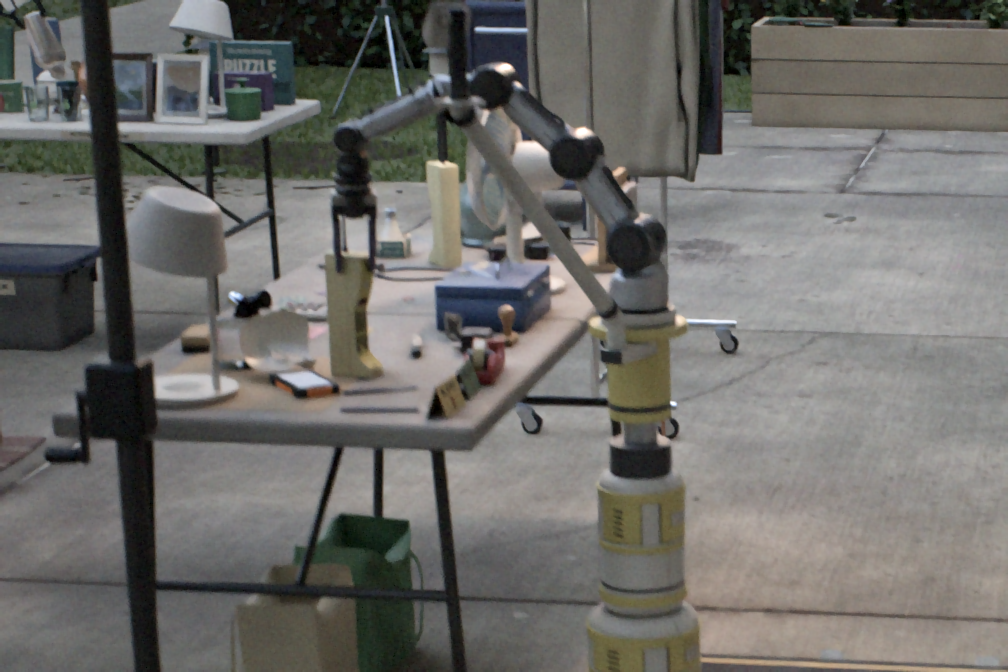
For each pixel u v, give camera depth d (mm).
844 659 5504
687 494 6722
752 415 7527
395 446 4446
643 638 4675
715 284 9375
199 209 4488
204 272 4499
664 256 8225
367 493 6710
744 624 5724
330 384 4641
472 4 10164
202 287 9258
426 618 5748
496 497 6683
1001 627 5716
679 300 9097
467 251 5978
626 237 4515
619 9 7240
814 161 12211
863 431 7359
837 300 9116
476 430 4449
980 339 8525
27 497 6652
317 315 5229
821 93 13254
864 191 11386
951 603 5875
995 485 6825
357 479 6838
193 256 4479
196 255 4483
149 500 4684
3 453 7026
